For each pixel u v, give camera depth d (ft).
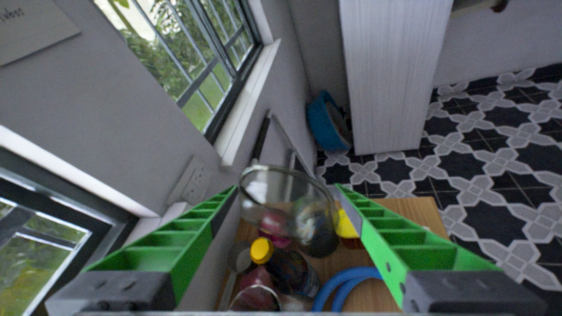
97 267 0.261
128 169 0.981
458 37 4.713
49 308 0.213
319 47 5.338
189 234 0.332
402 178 4.602
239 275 1.491
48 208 0.902
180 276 0.268
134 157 1.014
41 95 0.728
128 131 1.001
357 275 1.153
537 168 3.798
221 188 1.640
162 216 1.123
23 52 0.690
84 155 0.826
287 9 4.595
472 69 5.194
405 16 2.970
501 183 3.843
